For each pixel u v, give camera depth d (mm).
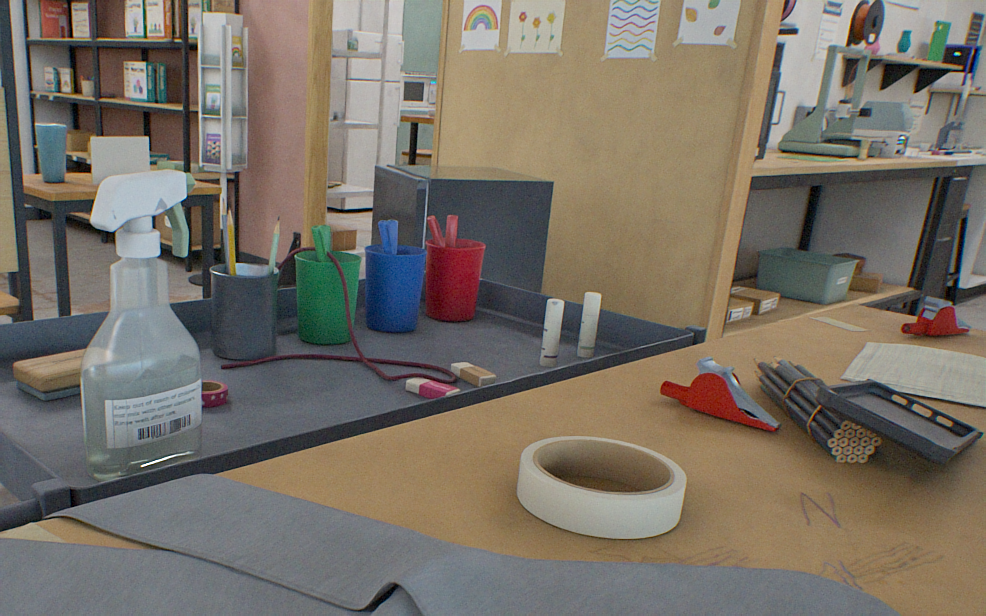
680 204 3409
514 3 3794
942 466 625
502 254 3084
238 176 5518
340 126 5137
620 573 458
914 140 6069
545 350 1106
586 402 715
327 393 974
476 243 1315
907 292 4868
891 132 4504
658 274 3533
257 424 877
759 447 642
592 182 3677
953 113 6387
